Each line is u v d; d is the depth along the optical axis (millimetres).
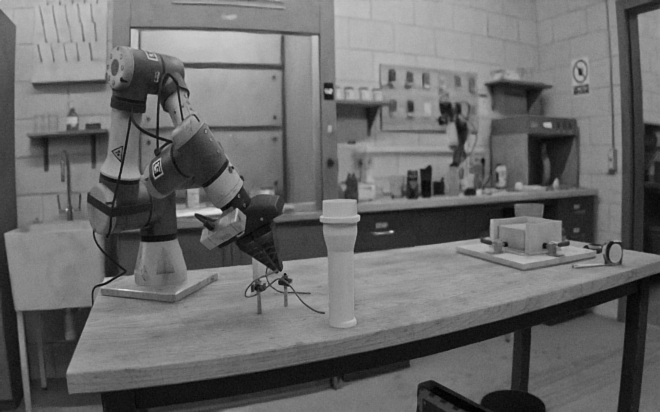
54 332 2677
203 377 650
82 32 2603
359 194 2846
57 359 2687
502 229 1291
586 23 3525
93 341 697
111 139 890
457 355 3038
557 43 3855
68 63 2637
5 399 2166
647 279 1134
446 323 806
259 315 845
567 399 2285
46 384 2518
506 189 3631
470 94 3758
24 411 2227
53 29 2586
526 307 881
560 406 2226
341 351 730
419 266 1208
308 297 957
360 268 1213
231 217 762
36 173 2604
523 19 4005
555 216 3333
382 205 2693
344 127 3368
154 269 993
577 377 2517
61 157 2454
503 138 3646
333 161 2490
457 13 3710
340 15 3321
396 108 3459
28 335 2611
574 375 2548
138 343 698
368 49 3415
